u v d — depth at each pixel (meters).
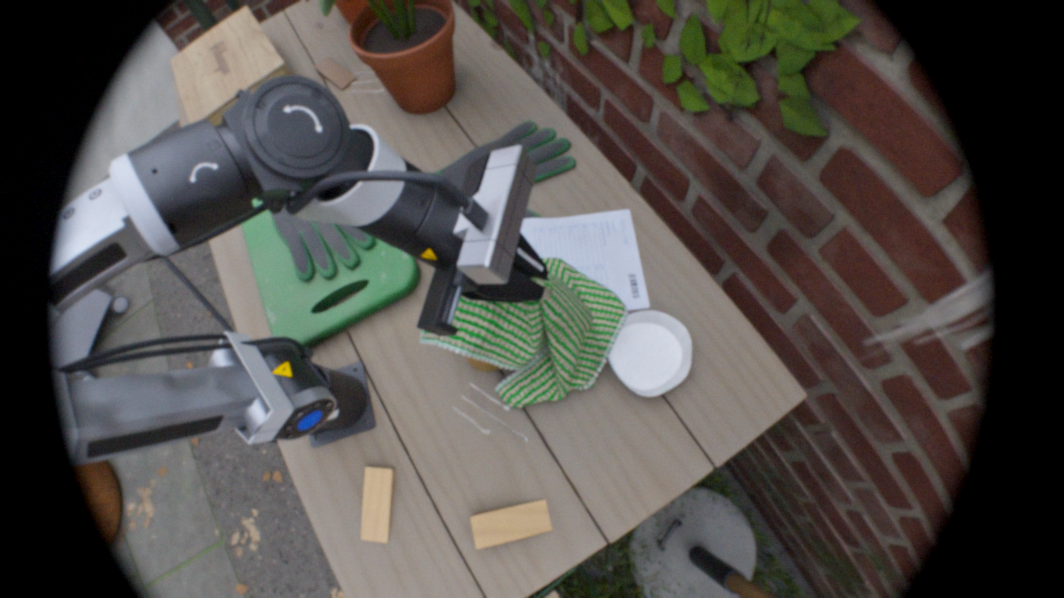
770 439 0.814
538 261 0.361
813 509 0.780
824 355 0.534
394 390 0.522
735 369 0.493
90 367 0.246
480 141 0.635
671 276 0.538
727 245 0.604
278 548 1.170
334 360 0.542
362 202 0.245
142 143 1.802
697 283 0.532
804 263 0.483
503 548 0.453
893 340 0.417
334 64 0.712
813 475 0.719
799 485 0.789
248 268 0.602
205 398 0.309
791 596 0.983
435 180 0.219
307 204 0.240
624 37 0.537
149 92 1.847
